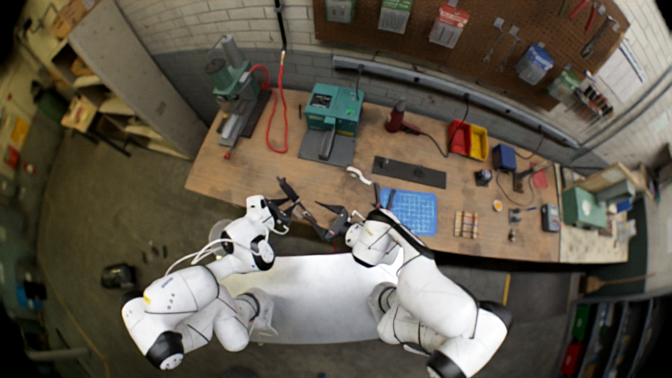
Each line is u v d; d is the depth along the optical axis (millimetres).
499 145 1074
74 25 346
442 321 310
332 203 1032
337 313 900
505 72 740
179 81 1369
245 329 593
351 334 863
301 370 1409
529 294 1587
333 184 1065
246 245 561
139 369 1128
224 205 1912
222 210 1895
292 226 1868
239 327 570
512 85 785
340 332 866
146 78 1113
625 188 571
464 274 1724
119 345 1190
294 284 944
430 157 1128
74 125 1265
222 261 578
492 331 284
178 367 1269
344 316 896
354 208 1026
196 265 450
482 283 1684
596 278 1274
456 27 586
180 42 973
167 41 955
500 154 1053
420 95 1110
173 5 702
